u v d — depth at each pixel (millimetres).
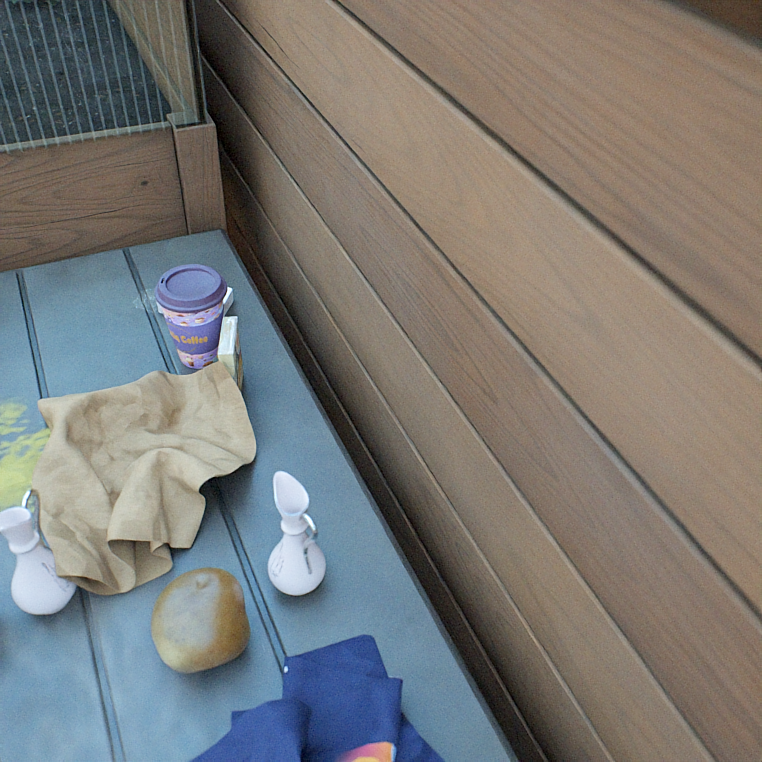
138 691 666
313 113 940
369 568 768
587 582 640
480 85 584
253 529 794
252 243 1430
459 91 614
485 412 721
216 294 896
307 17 874
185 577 681
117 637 701
